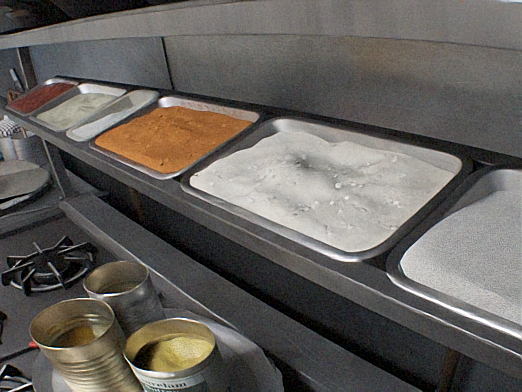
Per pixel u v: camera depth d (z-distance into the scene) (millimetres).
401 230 366
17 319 946
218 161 550
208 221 501
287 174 462
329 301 961
